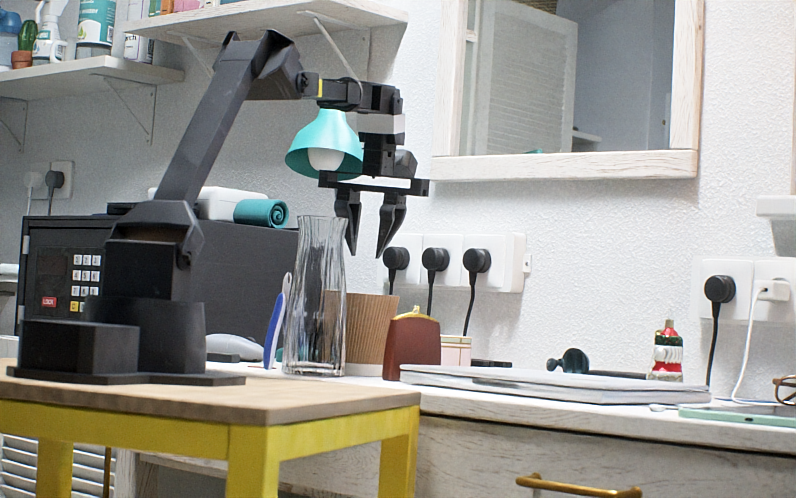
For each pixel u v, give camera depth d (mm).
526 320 2218
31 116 3244
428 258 2279
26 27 3073
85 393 1204
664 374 1790
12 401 1228
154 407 1185
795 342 1897
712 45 2024
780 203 1876
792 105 1928
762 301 1898
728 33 2007
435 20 2400
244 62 1585
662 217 2062
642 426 1415
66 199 3113
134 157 2950
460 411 1580
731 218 1983
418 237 2338
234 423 1165
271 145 2657
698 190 2024
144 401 1188
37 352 1274
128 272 1446
